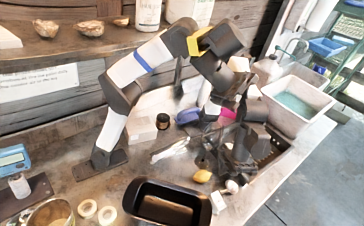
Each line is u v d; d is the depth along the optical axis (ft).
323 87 5.843
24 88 2.651
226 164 2.265
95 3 2.625
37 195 2.405
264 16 5.345
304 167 7.422
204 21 2.668
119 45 1.971
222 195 2.869
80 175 2.659
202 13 2.553
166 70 4.134
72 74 2.940
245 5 4.590
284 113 3.881
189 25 1.524
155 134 3.287
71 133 3.071
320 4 5.353
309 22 5.625
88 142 3.077
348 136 9.212
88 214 2.328
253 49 5.959
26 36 1.839
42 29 1.831
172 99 4.162
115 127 2.252
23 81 2.600
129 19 2.544
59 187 2.542
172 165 3.061
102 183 2.676
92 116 3.144
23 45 1.734
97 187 2.627
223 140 3.594
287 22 5.055
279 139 3.631
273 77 4.303
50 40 1.870
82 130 3.171
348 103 10.266
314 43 6.442
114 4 2.727
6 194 2.385
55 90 2.912
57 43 1.857
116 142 2.554
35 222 2.055
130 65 1.775
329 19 8.693
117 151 3.016
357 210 6.609
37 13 2.328
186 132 3.555
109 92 1.900
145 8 2.210
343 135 9.198
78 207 2.361
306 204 6.362
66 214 2.253
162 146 3.275
